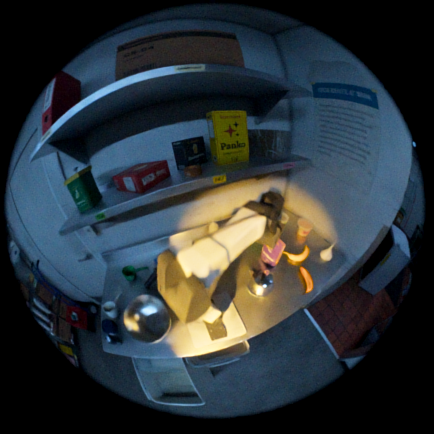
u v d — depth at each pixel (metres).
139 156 0.513
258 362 0.545
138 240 0.746
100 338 0.571
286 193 0.975
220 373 0.488
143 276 0.635
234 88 0.369
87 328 0.530
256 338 0.791
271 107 0.453
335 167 0.484
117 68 0.119
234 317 0.418
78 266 0.654
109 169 0.479
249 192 0.847
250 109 0.550
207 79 0.265
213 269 0.181
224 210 0.855
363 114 0.170
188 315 0.148
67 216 0.456
